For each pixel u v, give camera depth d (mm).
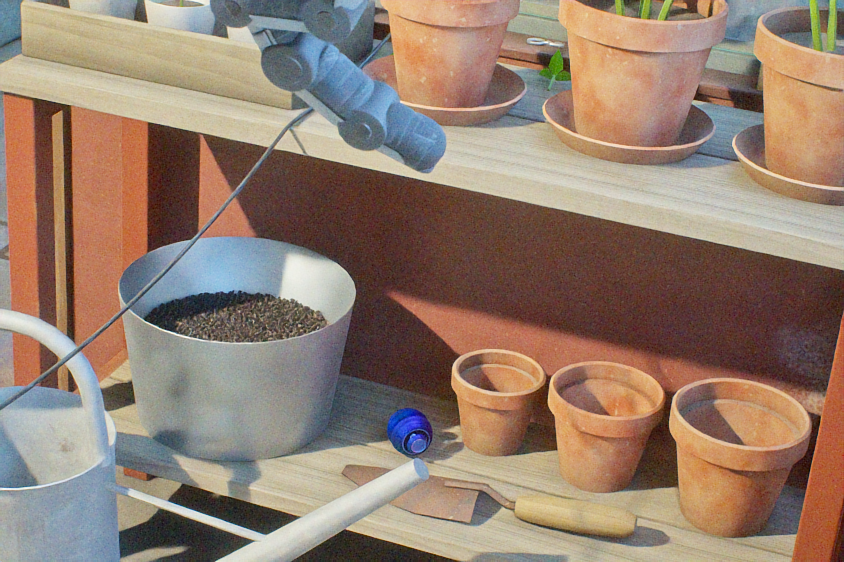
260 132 1536
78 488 1586
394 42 1573
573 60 1515
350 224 1894
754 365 1788
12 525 1568
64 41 1620
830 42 1477
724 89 1676
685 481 1697
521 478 1770
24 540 1577
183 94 1582
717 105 1663
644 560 1653
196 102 1565
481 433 1788
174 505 1619
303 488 1723
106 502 1635
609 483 1746
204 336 1817
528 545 1662
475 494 1696
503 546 1657
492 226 1832
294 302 1895
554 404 1725
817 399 1778
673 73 1476
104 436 1601
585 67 1497
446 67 1549
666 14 1514
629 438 1712
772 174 1453
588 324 1838
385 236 1884
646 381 1774
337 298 1853
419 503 1697
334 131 1525
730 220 1411
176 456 1759
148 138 1869
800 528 1511
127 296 1805
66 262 2044
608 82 1486
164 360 1707
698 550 1675
